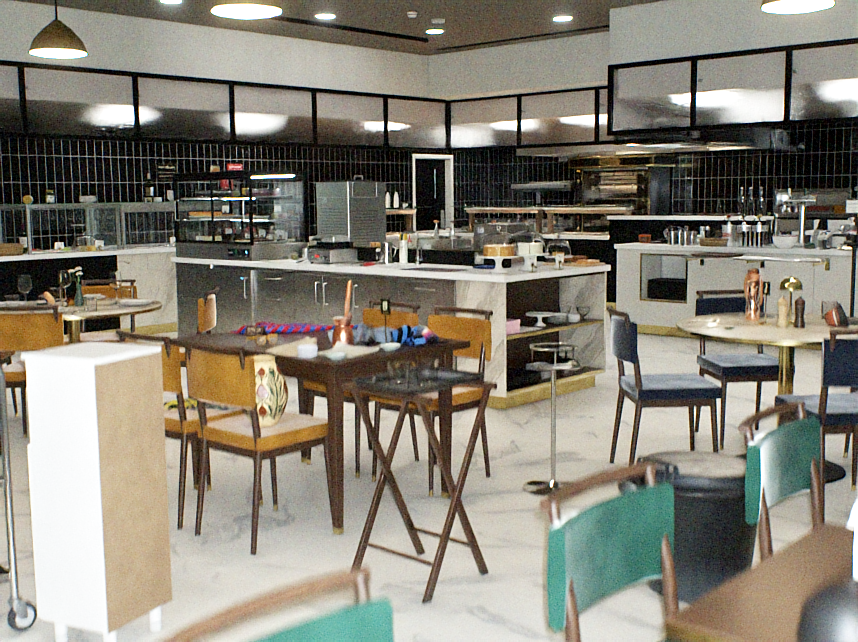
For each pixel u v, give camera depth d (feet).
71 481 10.387
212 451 19.061
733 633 5.200
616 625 11.190
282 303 26.931
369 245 28.649
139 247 37.063
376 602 5.222
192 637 4.565
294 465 18.000
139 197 41.344
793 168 45.569
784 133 45.689
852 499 15.635
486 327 16.730
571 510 15.261
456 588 12.295
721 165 47.866
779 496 8.962
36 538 10.704
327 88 40.461
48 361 10.336
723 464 11.833
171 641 4.467
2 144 37.094
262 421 13.994
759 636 5.162
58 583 10.638
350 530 14.471
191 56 35.784
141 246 37.373
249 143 37.842
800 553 6.334
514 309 24.329
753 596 5.671
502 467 17.704
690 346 31.261
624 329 16.511
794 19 29.615
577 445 19.182
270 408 13.908
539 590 12.202
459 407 16.425
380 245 28.108
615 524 6.906
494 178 57.069
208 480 16.449
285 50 38.792
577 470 17.455
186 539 14.174
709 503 11.409
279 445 13.638
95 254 33.628
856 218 28.438
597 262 24.465
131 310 20.492
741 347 30.939
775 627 5.266
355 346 14.956
